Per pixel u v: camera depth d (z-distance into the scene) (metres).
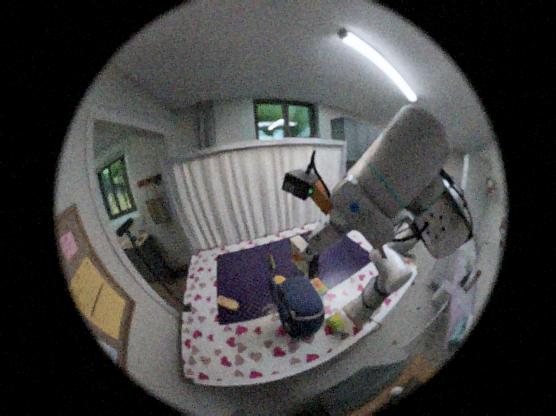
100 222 0.173
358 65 0.489
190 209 0.931
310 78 0.868
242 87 0.979
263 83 0.960
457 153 1.023
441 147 0.055
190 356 0.246
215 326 0.465
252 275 0.835
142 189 1.130
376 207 0.121
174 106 0.870
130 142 0.803
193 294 0.641
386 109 1.231
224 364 0.264
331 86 0.990
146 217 1.269
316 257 0.247
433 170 0.075
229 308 0.584
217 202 0.985
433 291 0.718
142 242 1.125
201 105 1.093
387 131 0.110
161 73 0.289
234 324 0.496
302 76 0.838
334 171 1.284
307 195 0.197
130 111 0.276
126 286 0.235
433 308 0.506
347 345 0.334
